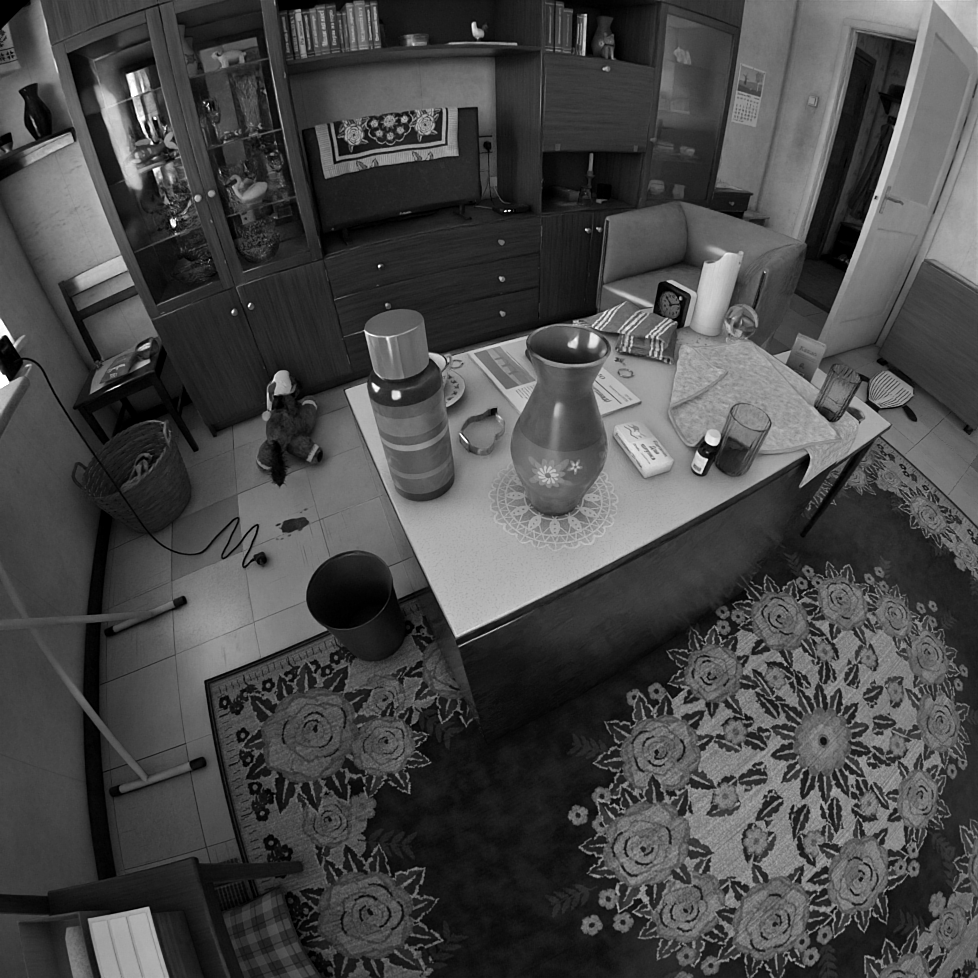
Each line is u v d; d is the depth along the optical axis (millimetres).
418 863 836
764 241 1613
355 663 1160
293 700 1082
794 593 1274
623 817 901
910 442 1784
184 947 370
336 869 813
